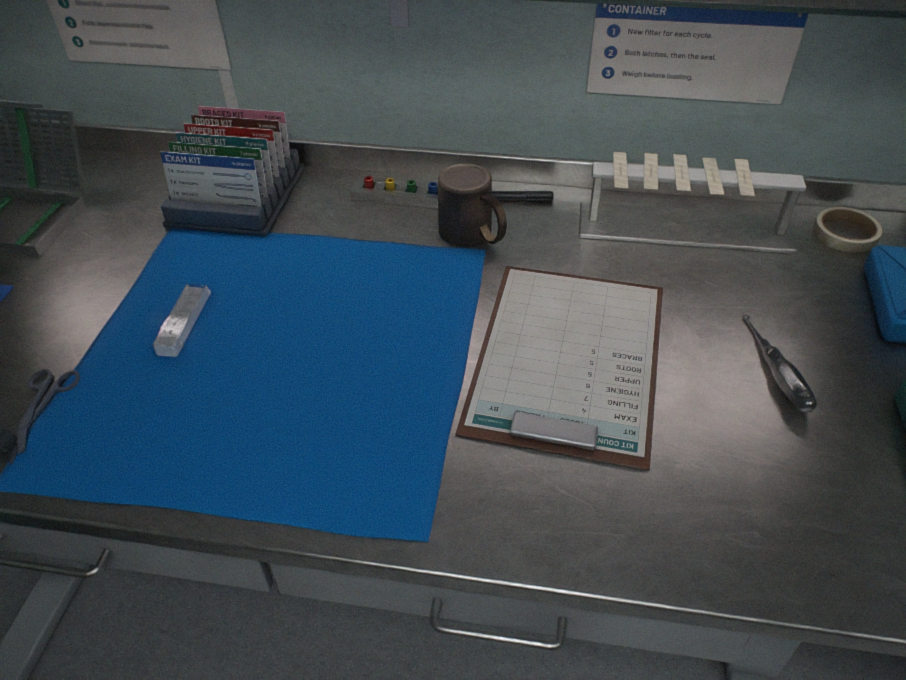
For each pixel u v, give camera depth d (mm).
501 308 1052
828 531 803
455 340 1015
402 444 893
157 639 1655
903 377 956
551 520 818
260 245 1168
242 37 1264
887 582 762
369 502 838
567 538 803
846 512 819
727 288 1081
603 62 1189
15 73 1386
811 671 1584
